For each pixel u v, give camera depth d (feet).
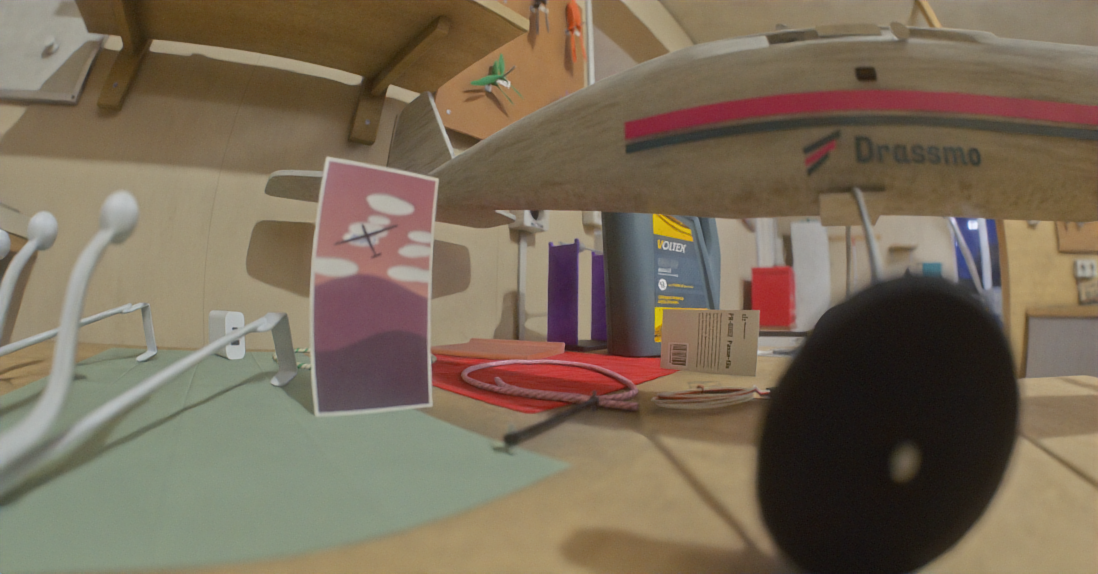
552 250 2.102
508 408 0.742
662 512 0.314
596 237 10.142
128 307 0.454
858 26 0.335
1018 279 1.814
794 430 0.173
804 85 0.431
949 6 1.836
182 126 0.803
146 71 0.528
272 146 1.235
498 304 2.361
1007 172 0.197
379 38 1.210
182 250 0.907
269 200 1.262
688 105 0.570
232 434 0.344
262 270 1.257
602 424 0.638
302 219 1.410
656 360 1.515
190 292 0.950
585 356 1.675
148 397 0.323
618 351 1.675
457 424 0.608
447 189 1.124
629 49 5.061
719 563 0.214
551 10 2.603
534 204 0.933
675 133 0.593
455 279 2.116
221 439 0.315
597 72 7.711
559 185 0.808
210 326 0.874
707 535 0.260
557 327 2.059
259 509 0.209
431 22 1.179
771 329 6.532
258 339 1.234
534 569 0.227
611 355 1.712
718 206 0.629
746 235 7.717
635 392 0.850
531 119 0.865
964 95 0.222
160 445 0.214
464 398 0.808
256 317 1.231
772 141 0.485
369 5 0.973
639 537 0.272
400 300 0.665
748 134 0.508
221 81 0.916
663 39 4.833
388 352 0.643
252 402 0.512
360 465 0.376
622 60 7.139
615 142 0.682
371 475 0.355
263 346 1.253
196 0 0.461
